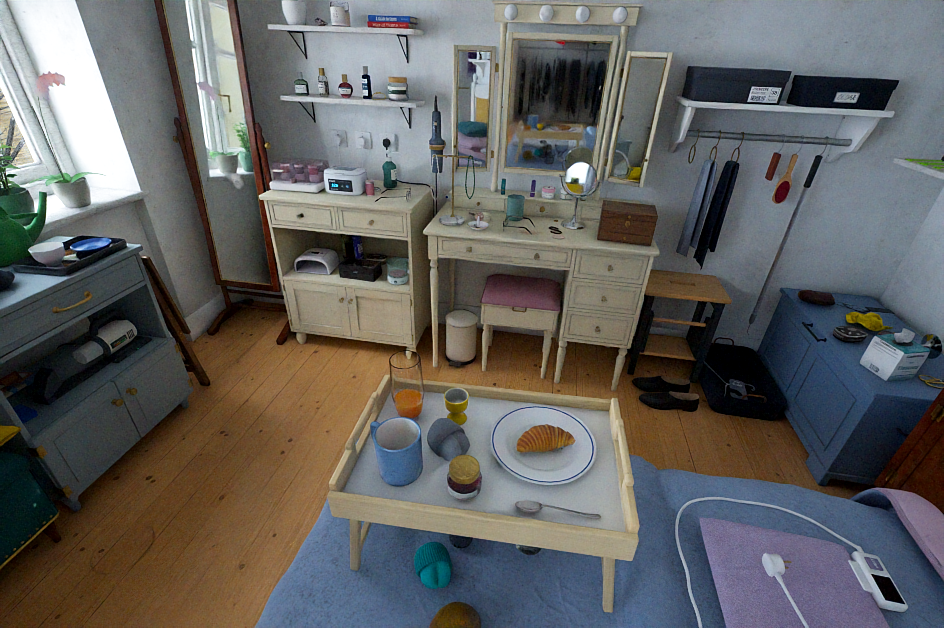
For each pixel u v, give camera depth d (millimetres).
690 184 2131
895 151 1922
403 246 2530
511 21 1851
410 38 2032
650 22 1849
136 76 2015
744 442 1990
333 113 2260
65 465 1500
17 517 1342
